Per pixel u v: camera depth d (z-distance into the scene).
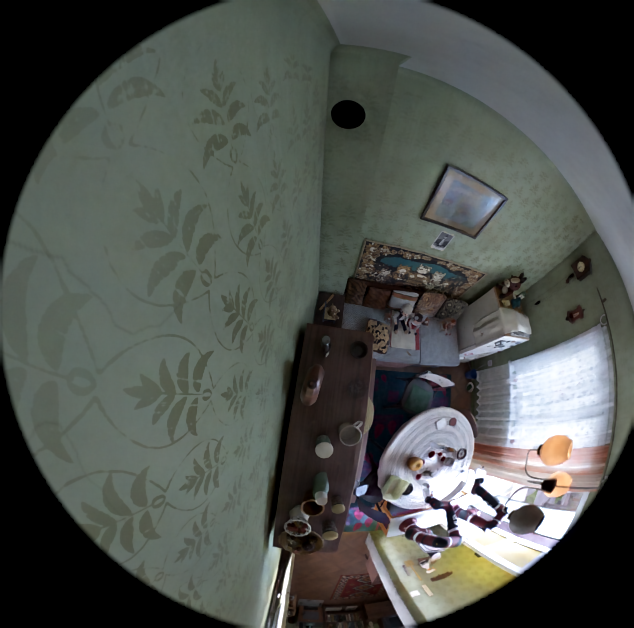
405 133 0.628
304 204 0.510
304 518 0.425
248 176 0.176
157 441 0.084
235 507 0.197
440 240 1.273
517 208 0.723
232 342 0.229
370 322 1.880
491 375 1.844
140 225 0.067
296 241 0.512
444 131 0.535
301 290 0.758
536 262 1.022
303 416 0.714
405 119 0.551
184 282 0.124
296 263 0.569
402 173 0.869
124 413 0.059
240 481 0.242
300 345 1.003
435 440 1.275
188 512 0.082
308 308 1.132
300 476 0.593
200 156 0.092
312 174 0.517
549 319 1.020
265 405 0.421
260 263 0.287
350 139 0.549
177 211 0.095
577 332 0.607
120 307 0.064
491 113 0.290
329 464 0.626
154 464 0.071
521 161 0.425
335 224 1.018
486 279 1.514
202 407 0.159
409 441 1.285
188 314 0.135
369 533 1.221
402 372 2.282
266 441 0.446
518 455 0.831
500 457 1.069
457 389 2.182
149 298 0.089
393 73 0.237
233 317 0.225
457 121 0.446
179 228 0.103
